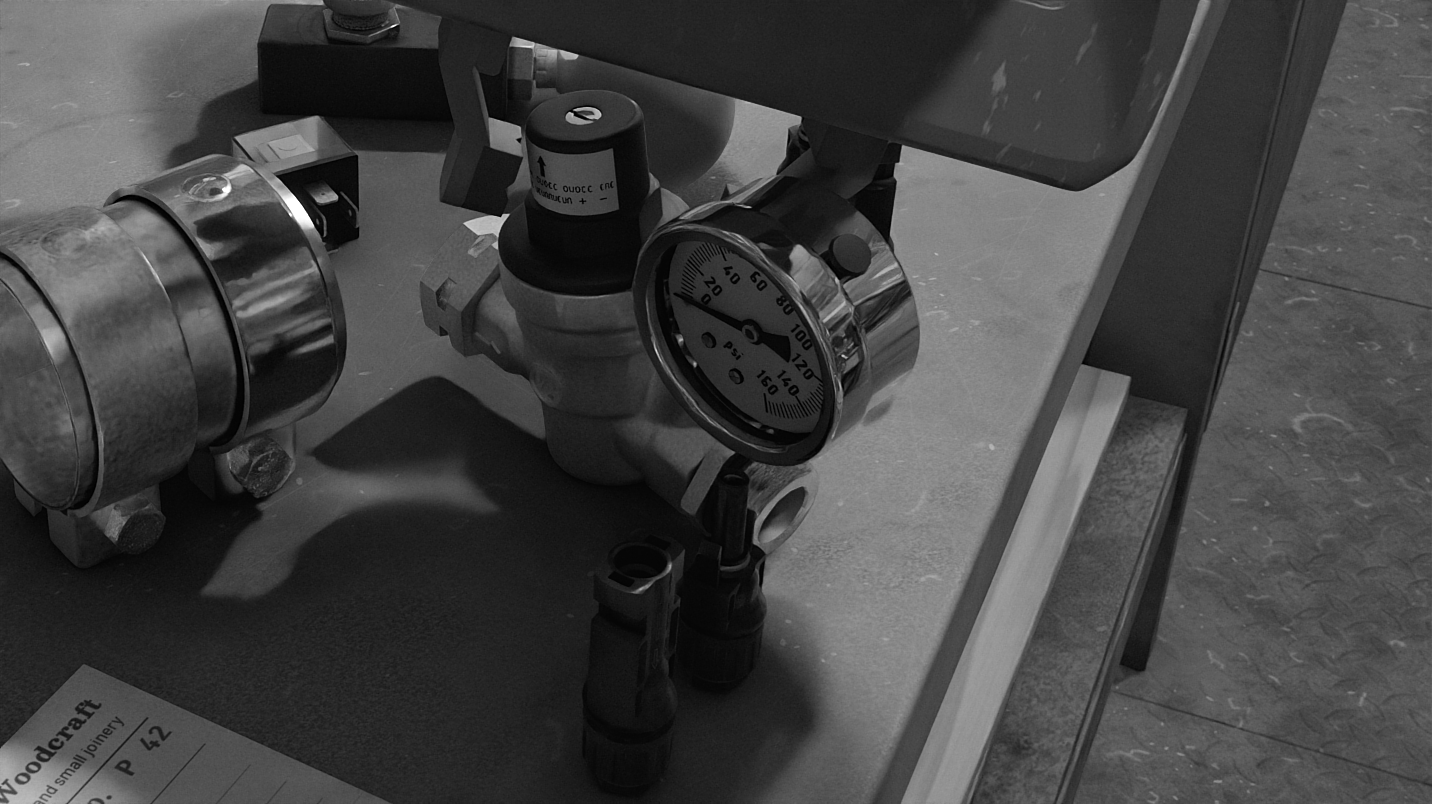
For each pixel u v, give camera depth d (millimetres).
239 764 515
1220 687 1732
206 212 549
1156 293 1591
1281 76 1479
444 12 519
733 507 501
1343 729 1692
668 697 488
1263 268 2164
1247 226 1544
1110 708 1720
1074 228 670
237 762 515
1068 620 1457
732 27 513
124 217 553
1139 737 1695
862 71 515
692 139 660
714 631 512
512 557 567
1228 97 1500
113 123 745
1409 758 1666
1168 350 1608
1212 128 1515
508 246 561
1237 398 2009
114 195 573
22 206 708
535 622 548
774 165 705
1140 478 1565
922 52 512
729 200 514
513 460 597
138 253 538
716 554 502
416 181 708
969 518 570
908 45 511
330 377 560
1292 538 1861
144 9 808
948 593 549
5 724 529
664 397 555
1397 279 2139
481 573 562
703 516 554
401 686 533
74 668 543
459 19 520
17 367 584
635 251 548
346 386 626
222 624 552
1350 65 2455
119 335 528
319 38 731
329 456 602
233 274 542
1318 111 2384
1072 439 1542
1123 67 507
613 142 536
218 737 522
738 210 502
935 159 704
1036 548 1457
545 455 598
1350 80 2430
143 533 564
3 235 549
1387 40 2493
